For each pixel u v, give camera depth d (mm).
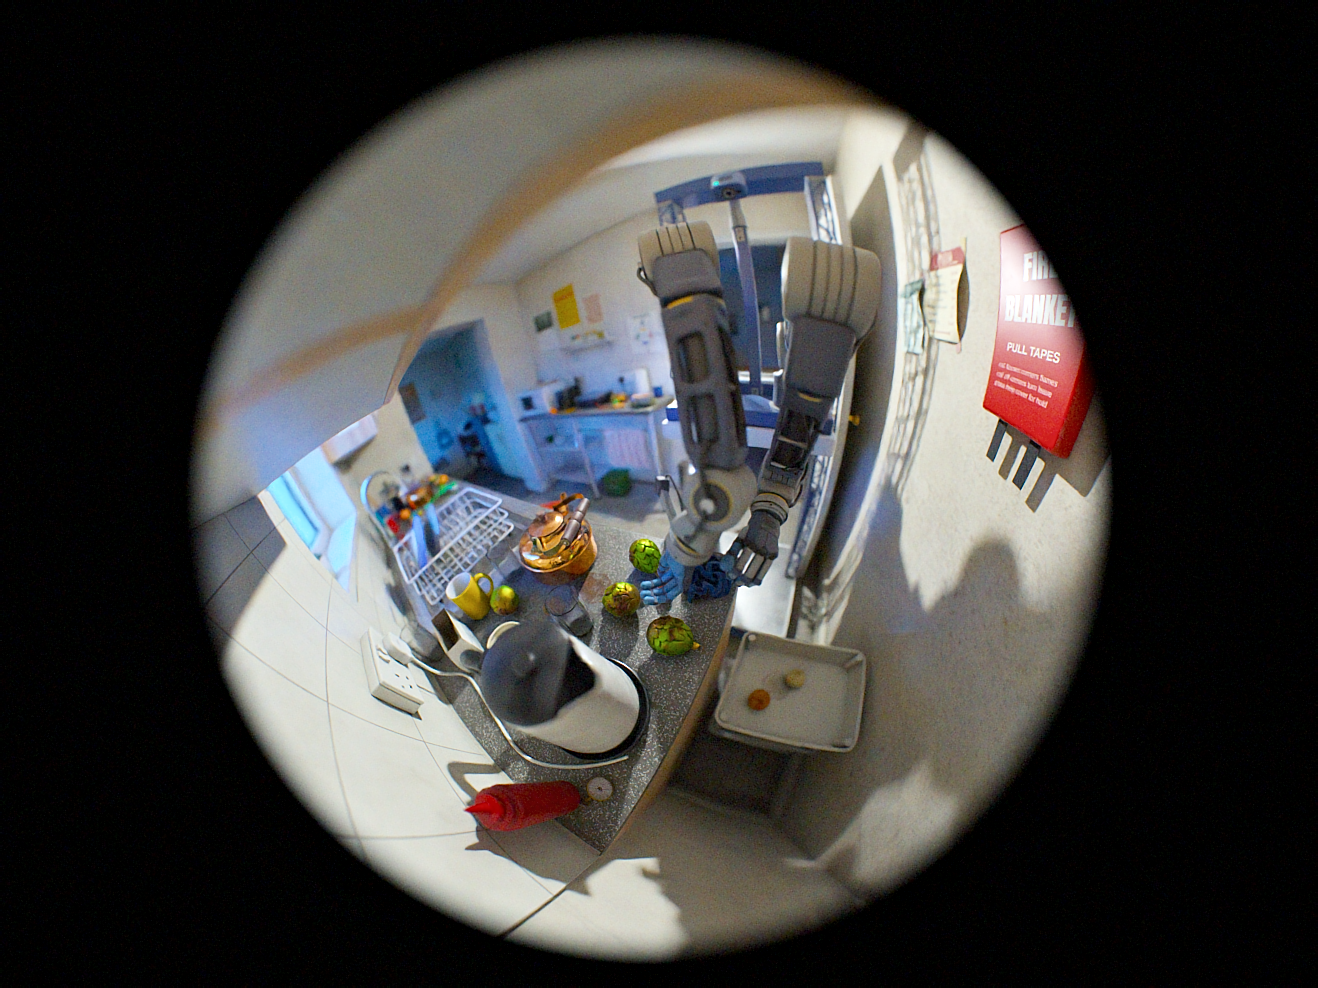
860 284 118
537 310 1932
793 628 1127
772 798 469
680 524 292
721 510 249
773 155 397
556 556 504
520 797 115
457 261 54
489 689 167
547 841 104
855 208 387
